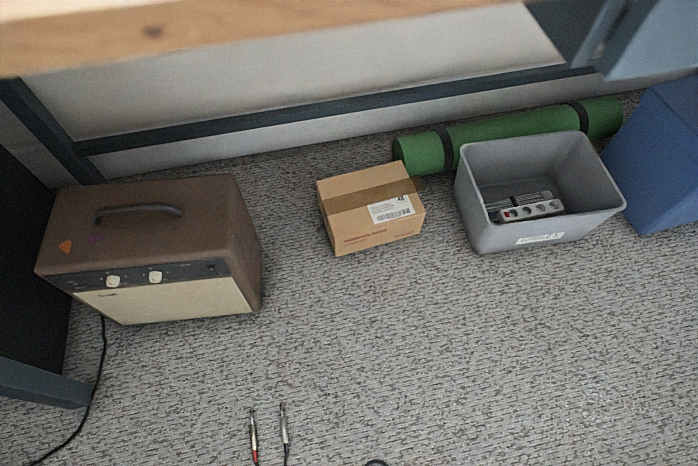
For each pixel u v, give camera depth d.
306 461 0.766
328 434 0.788
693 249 0.973
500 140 0.944
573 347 0.863
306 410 0.810
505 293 0.925
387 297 0.925
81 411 0.816
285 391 0.828
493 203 1.018
